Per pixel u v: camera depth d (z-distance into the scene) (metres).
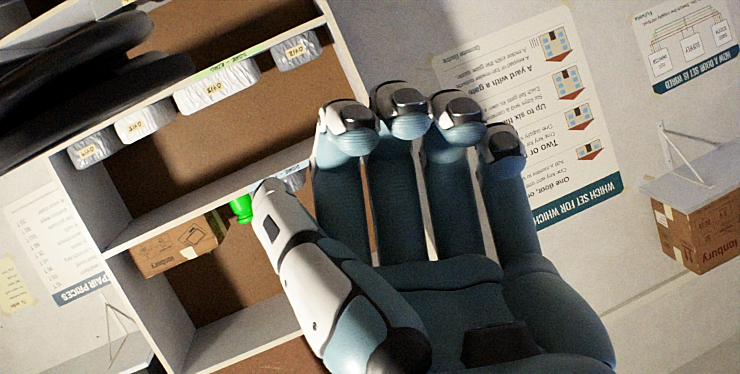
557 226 2.030
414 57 1.828
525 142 1.937
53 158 1.489
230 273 1.942
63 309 1.926
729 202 1.772
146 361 1.687
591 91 1.914
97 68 0.175
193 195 1.772
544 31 1.845
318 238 0.173
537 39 1.850
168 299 1.862
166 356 1.659
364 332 0.137
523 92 1.892
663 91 1.939
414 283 0.179
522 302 0.160
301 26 1.445
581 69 1.891
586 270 2.089
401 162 0.203
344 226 0.194
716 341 2.254
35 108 0.163
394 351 0.134
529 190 1.983
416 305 0.171
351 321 0.141
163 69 0.173
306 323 0.154
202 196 1.686
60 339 1.954
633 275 2.118
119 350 1.861
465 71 1.855
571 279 2.092
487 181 0.197
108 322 1.889
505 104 1.896
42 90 0.153
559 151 1.958
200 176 1.847
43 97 0.156
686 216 1.776
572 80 1.897
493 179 0.195
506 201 0.194
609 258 2.087
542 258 0.187
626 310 2.126
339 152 0.187
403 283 0.179
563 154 1.962
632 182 2.017
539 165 1.963
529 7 1.821
